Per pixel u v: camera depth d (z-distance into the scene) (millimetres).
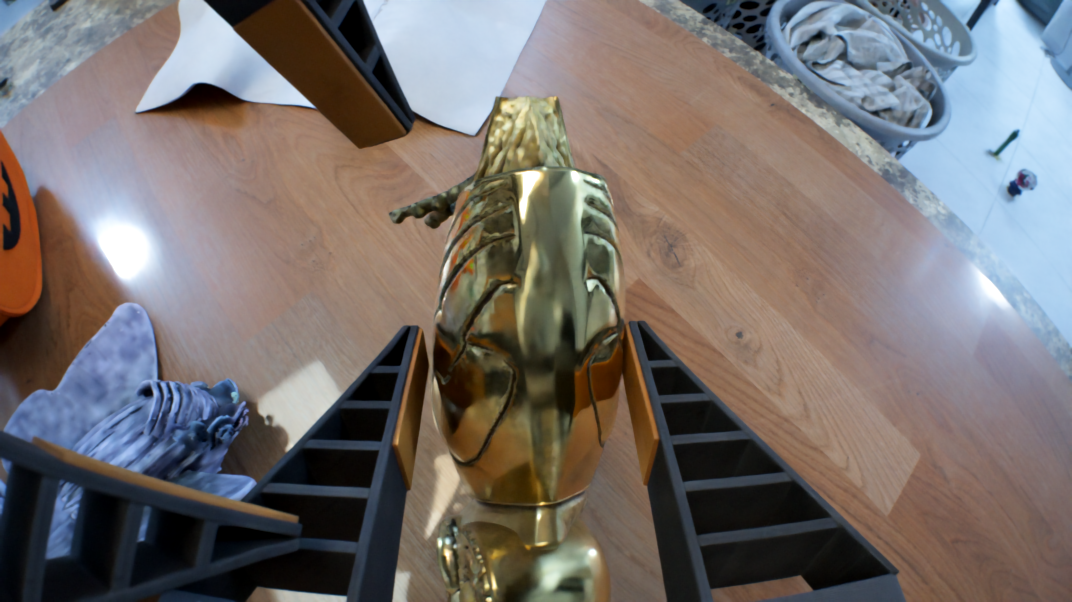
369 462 100
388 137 106
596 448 129
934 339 296
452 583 134
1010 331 304
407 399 111
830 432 266
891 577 70
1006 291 320
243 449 243
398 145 331
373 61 94
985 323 305
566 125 347
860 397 276
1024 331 305
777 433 264
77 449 192
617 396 127
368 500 88
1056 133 1904
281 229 299
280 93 347
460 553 126
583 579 120
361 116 101
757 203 330
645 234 313
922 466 259
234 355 264
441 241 302
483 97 348
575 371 108
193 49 325
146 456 188
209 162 319
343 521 94
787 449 261
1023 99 1975
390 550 93
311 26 81
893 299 306
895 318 300
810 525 81
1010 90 1984
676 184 332
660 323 288
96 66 365
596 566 126
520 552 116
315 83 93
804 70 947
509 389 110
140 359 250
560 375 107
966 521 244
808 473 255
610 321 112
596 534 239
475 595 113
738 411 269
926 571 231
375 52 94
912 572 231
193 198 306
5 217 240
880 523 244
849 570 79
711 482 90
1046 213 1606
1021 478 255
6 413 233
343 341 272
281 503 91
